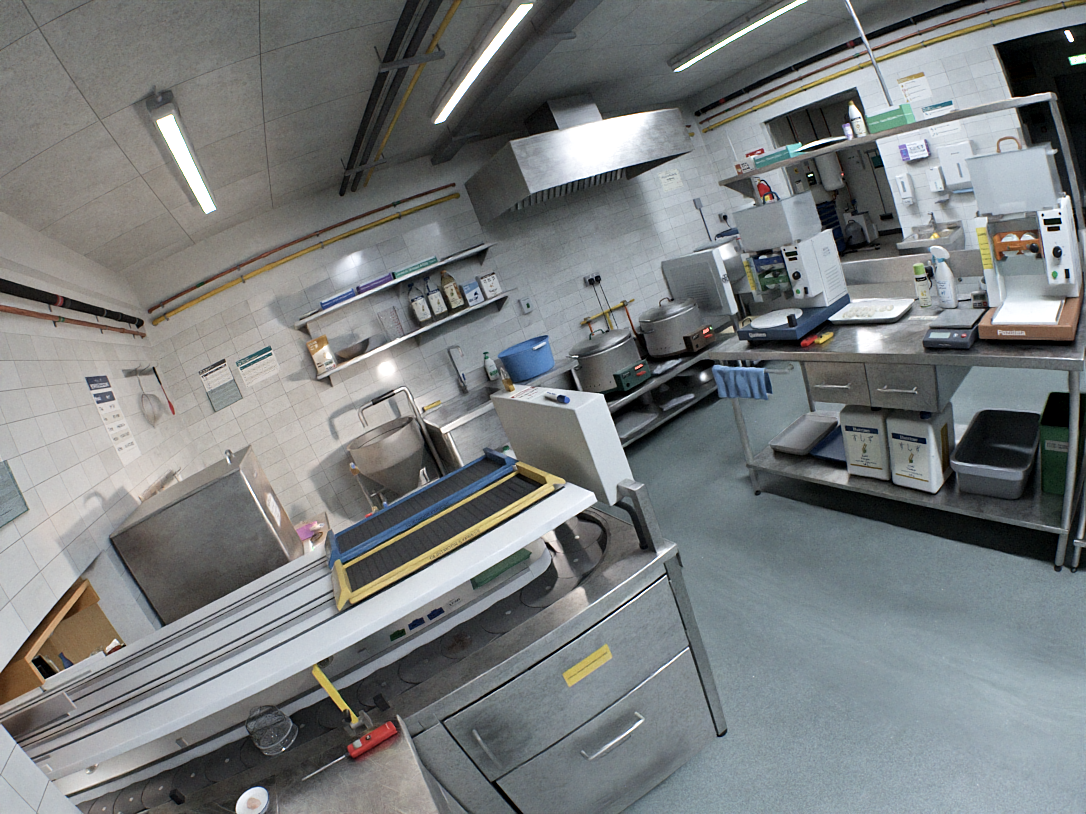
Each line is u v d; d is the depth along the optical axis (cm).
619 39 254.6
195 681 92.5
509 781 108.8
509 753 108.0
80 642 264.8
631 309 453.8
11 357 109.3
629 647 120.5
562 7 181.1
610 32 240.1
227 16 108.0
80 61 84.4
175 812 75.2
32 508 97.1
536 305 414.3
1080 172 443.6
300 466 343.7
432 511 137.3
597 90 350.8
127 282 277.7
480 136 372.0
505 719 106.9
